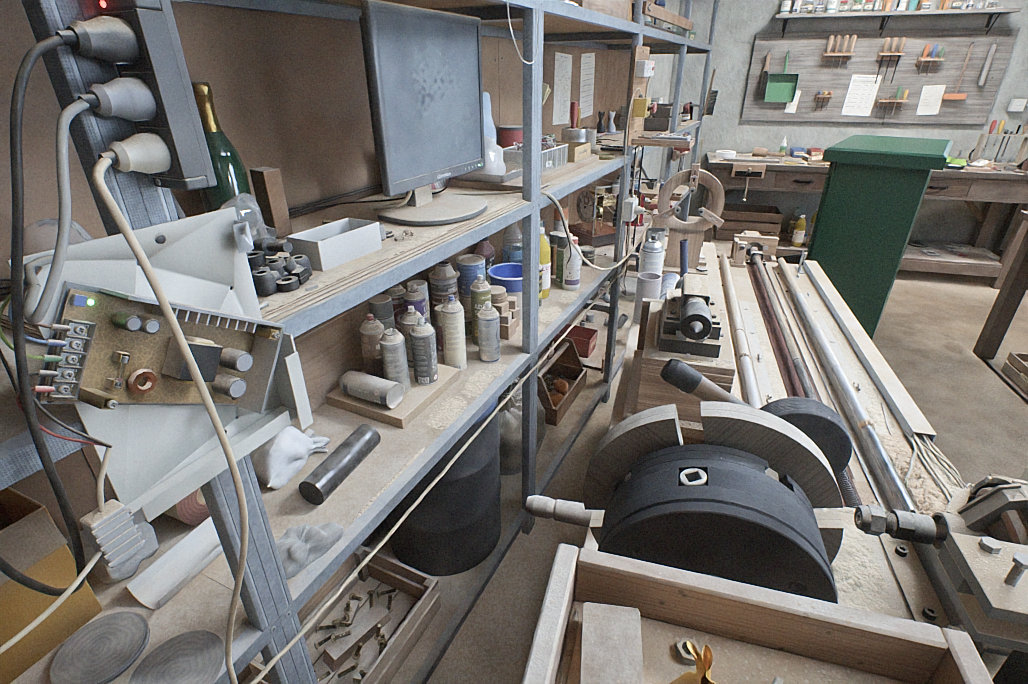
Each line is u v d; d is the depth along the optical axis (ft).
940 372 9.814
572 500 6.900
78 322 1.563
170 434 1.969
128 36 1.483
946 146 9.568
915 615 1.942
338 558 3.079
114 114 1.520
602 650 1.008
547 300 6.488
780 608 1.021
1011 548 1.576
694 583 1.067
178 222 1.841
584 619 1.055
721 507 1.367
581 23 5.503
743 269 7.148
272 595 2.654
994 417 8.534
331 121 4.135
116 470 1.817
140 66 1.546
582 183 5.629
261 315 2.346
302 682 3.009
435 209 3.902
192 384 1.977
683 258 4.296
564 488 7.100
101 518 1.648
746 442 1.589
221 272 2.026
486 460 5.037
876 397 4.331
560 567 1.103
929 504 3.188
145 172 1.638
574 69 8.327
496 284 5.729
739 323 5.267
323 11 3.874
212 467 1.998
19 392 1.470
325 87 4.017
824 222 10.071
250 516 2.424
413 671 4.547
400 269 3.068
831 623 0.999
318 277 2.744
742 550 1.382
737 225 14.936
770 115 14.742
